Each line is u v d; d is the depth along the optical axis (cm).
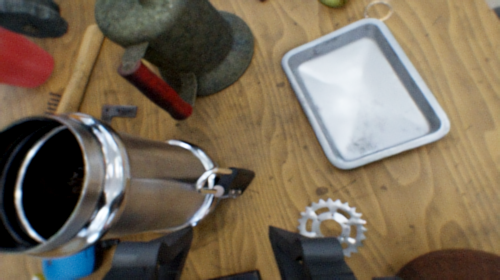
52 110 51.4
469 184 31.2
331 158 32.9
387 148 33.6
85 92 49.9
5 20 20.2
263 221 36.8
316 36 39.6
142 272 14.0
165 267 18.7
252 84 40.9
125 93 47.3
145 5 29.3
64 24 21.5
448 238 30.8
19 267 46.6
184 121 43.0
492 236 29.8
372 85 35.8
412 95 34.0
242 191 37.7
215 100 42.2
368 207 33.6
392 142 33.9
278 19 41.8
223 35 37.3
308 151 36.9
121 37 30.6
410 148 30.8
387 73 35.6
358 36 36.7
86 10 53.9
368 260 32.6
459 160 31.9
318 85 37.8
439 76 34.1
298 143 37.4
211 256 37.9
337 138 35.8
